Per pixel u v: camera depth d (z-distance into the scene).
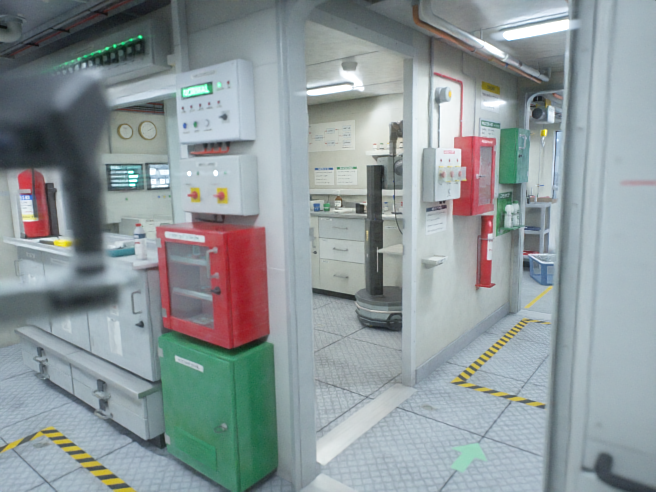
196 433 2.012
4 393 2.933
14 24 2.229
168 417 2.141
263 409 1.964
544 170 7.866
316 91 4.340
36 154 0.293
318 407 2.673
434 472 2.080
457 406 2.649
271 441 2.019
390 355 3.392
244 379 1.864
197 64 2.044
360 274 4.645
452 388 2.865
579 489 0.845
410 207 2.714
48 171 0.304
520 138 3.746
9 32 2.216
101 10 2.130
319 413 2.607
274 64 1.765
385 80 4.053
